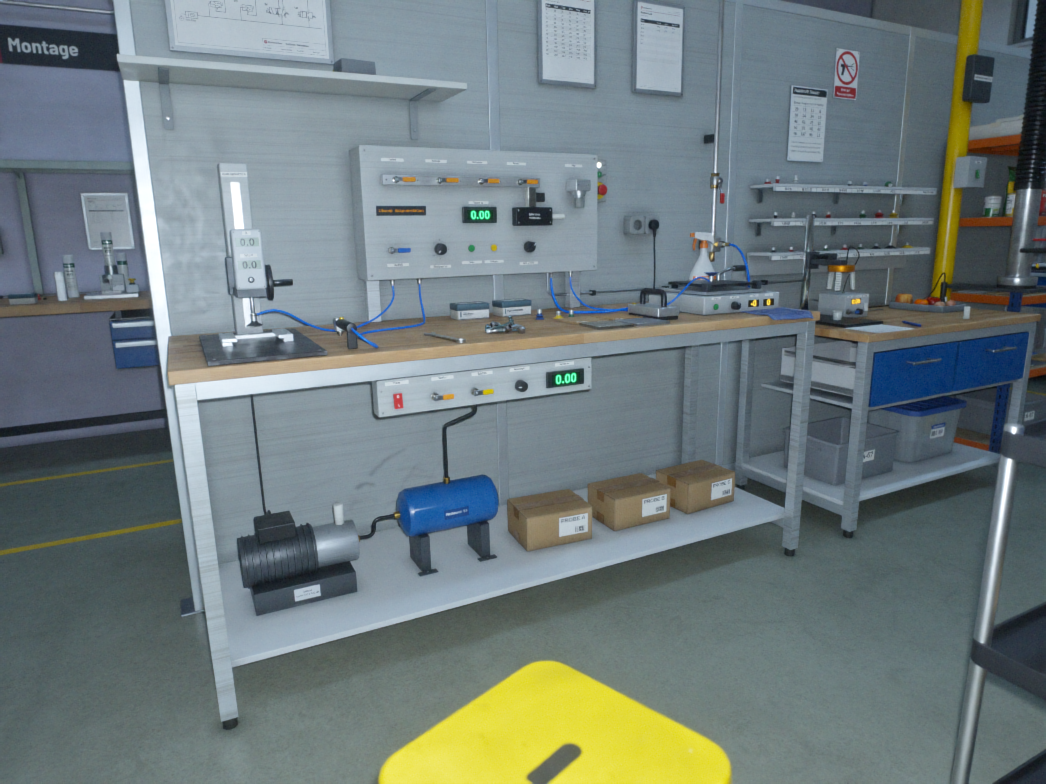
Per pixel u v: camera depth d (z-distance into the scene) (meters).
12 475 3.541
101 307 3.493
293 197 2.100
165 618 2.169
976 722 1.113
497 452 2.598
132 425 4.329
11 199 3.831
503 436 2.594
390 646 2.003
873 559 2.475
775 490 3.156
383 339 1.853
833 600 2.206
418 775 0.672
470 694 1.786
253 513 2.227
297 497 2.283
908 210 3.409
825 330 2.617
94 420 3.857
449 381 1.758
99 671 1.902
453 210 2.191
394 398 1.694
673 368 2.911
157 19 1.855
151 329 3.687
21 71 3.742
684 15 2.594
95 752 1.596
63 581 2.415
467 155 2.178
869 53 3.086
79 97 3.884
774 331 2.248
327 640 1.781
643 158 2.646
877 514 2.866
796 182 2.921
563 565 2.138
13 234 3.865
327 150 2.119
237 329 1.892
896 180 3.327
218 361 1.506
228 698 1.649
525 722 0.744
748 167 2.890
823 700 1.735
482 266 2.273
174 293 2.002
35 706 1.758
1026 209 3.010
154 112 1.893
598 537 2.332
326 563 1.973
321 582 1.943
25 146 3.814
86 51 3.854
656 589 2.298
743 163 2.874
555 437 2.705
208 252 2.022
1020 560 2.441
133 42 1.838
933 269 3.438
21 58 3.728
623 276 2.707
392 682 1.839
